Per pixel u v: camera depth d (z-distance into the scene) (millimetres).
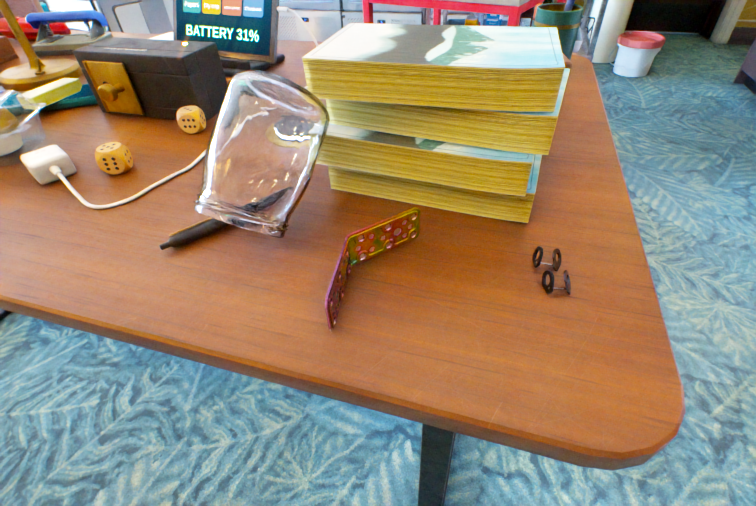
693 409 1159
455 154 355
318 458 1089
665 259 1632
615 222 385
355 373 270
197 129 563
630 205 405
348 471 1062
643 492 1003
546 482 1027
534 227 383
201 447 1122
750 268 1579
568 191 428
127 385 1276
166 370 1313
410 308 312
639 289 319
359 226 393
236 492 1032
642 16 4180
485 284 329
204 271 351
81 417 1200
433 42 364
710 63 3436
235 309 317
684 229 1772
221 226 390
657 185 2043
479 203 390
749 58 2925
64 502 1028
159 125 594
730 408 1157
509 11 1155
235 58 758
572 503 990
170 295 331
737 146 2323
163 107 597
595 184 436
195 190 453
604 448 229
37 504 1026
